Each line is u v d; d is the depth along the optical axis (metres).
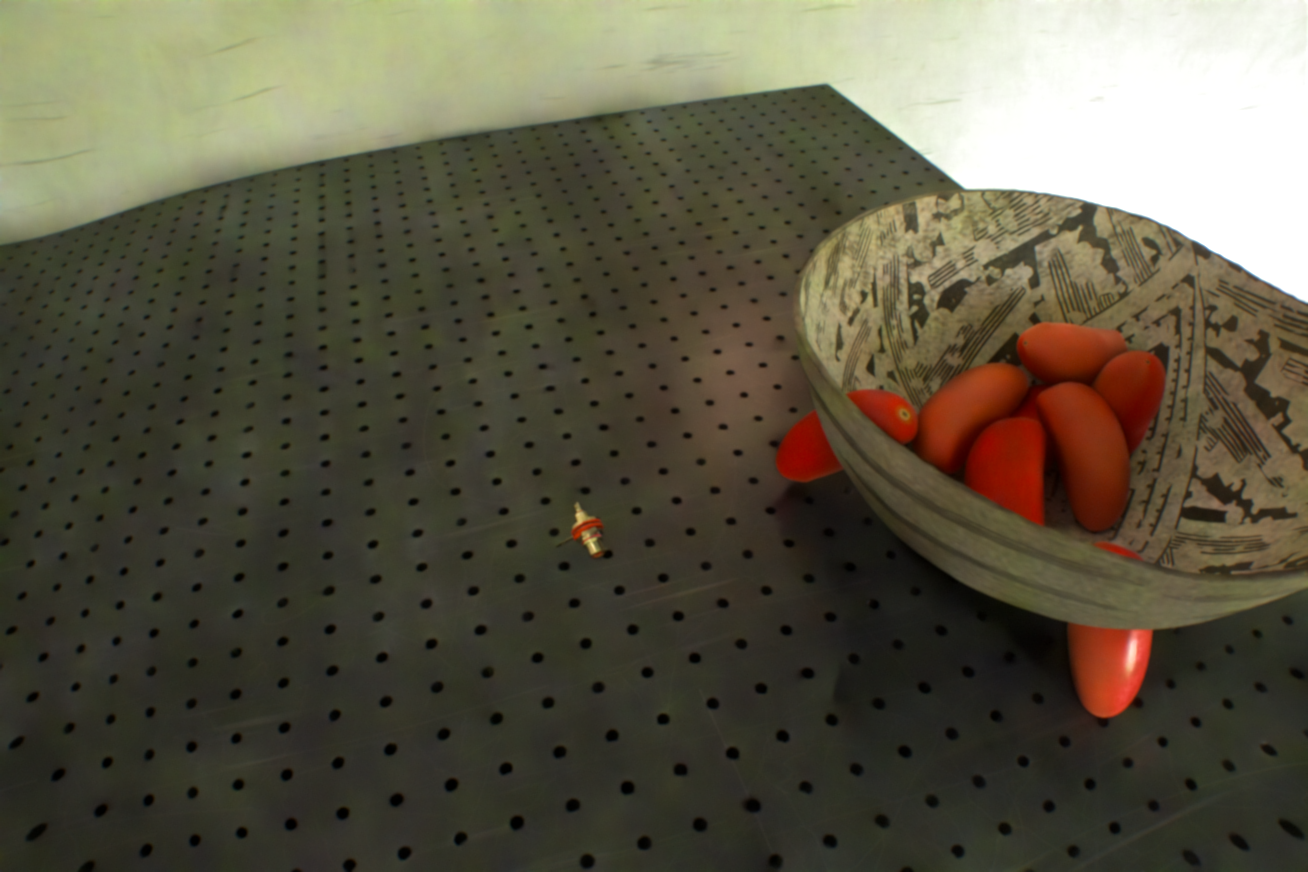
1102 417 0.388
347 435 0.498
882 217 0.445
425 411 0.513
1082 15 1.096
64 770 0.337
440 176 0.755
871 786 0.334
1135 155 1.343
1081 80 1.189
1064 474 0.405
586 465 0.474
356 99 0.903
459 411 0.512
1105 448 0.386
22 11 0.723
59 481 0.474
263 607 0.406
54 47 0.743
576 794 0.335
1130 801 0.316
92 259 0.681
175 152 0.866
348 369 0.546
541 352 0.555
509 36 0.908
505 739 0.353
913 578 0.410
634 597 0.406
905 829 0.319
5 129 0.779
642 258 0.642
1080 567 0.263
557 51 0.938
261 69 0.838
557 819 0.327
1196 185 1.450
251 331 0.582
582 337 0.567
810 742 0.349
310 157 0.933
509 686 0.372
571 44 0.937
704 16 0.960
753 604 0.401
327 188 0.745
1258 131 1.394
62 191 0.839
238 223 0.704
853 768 0.346
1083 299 0.470
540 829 0.325
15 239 0.856
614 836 0.322
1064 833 0.310
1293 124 1.412
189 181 0.898
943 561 0.321
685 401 0.514
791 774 0.339
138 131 0.829
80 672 0.373
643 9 0.932
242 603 0.408
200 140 0.869
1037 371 0.428
